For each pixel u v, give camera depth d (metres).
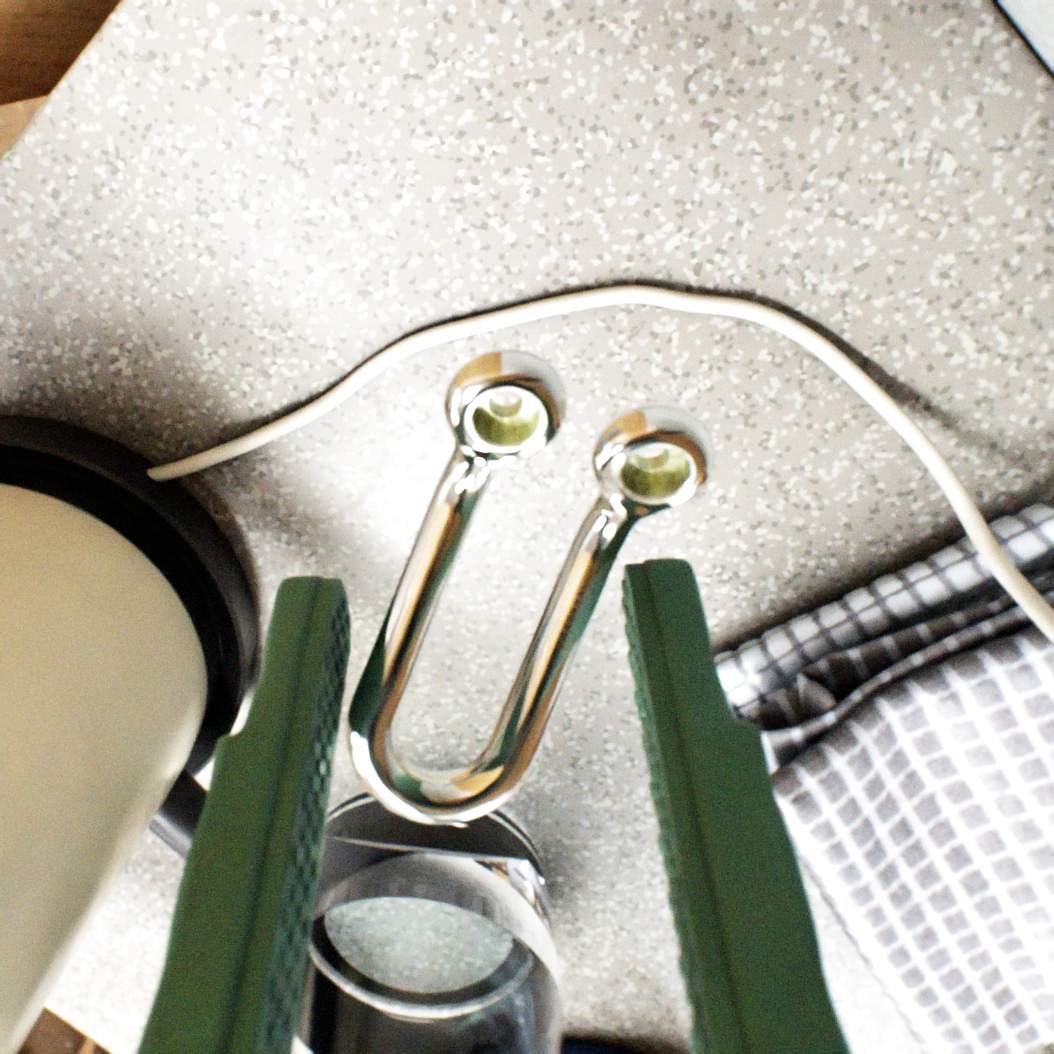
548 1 0.293
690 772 0.128
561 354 0.336
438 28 0.299
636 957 0.444
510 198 0.317
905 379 0.326
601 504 0.157
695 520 0.355
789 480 0.345
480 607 0.379
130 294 0.344
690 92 0.299
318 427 0.357
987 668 0.301
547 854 0.425
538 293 0.328
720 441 0.342
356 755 0.162
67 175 0.330
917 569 0.337
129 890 0.463
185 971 0.116
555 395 0.145
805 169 0.304
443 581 0.159
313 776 0.141
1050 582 0.311
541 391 0.144
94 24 0.464
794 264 0.315
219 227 0.331
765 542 0.355
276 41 0.306
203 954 0.117
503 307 0.331
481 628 0.383
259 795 0.134
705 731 0.132
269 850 0.128
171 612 0.344
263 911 0.121
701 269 0.319
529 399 0.150
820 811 0.305
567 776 0.407
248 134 0.318
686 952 0.113
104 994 0.494
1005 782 0.311
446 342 0.338
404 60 0.304
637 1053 0.469
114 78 0.316
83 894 0.279
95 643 0.307
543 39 0.297
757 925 0.110
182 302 0.343
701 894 0.115
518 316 0.326
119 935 0.476
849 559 0.354
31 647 0.290
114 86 0.317
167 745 0.330
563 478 0.354
